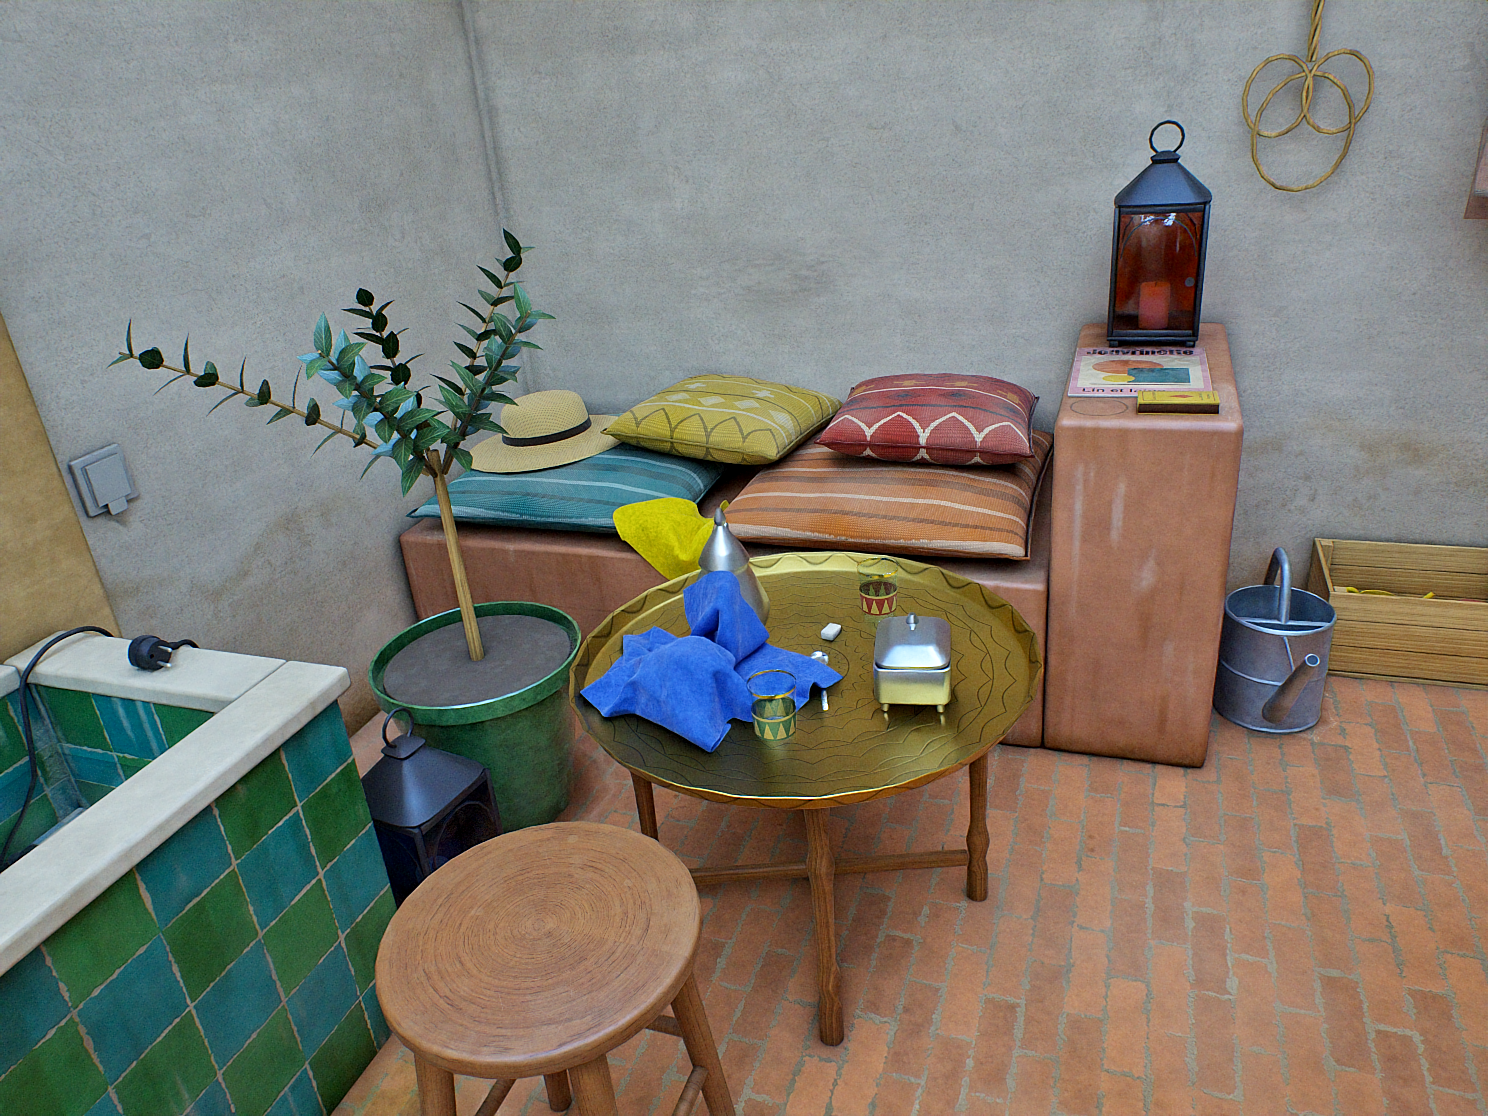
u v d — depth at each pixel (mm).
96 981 991
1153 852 1602
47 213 1435
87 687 1309
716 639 1386
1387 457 2018
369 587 2098
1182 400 1562
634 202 2311
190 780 1077
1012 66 1954
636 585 1994
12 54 1376
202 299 1680
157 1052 1061
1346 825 1618
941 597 1534
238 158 1727
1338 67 1790
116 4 1508
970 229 2099
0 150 1370
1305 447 2060
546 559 2041
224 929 1132
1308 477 2081
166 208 1607
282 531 1872
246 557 1800
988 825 1688
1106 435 1581
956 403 1905
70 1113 975
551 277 2456
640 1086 1312
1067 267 2068
